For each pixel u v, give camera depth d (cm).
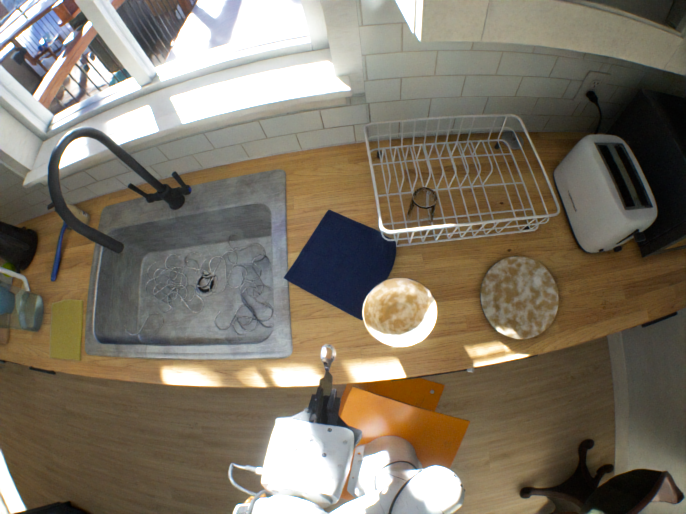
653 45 18.3
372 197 78.8
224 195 84.0
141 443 144.5
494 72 60.7
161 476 136.6
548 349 61.2
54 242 88.7
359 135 82.5
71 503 127.1
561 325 62.6
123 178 86.0
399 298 68.4
